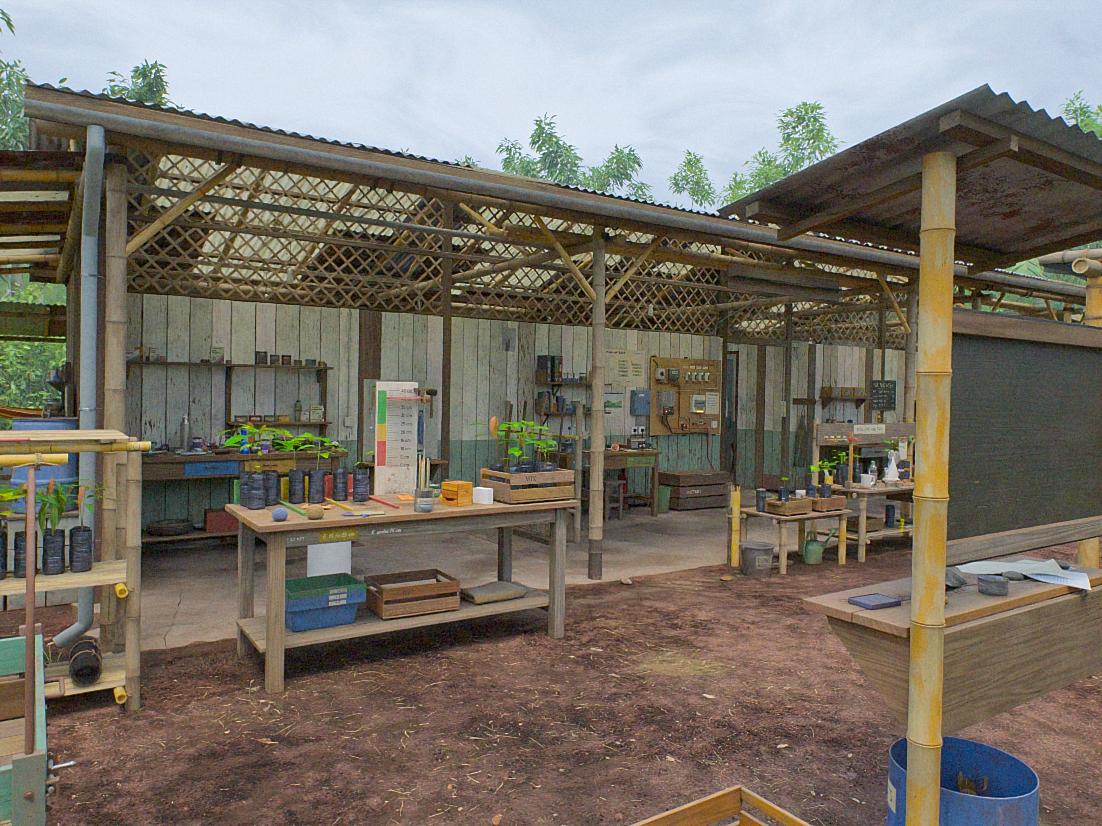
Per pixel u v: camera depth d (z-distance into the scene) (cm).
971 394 190.2
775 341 1104.3
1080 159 186.9
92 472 410.6
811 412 1151.0
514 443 869.0
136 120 377.2
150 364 666.3
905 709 180.8
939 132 161.1
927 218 172.4
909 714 176.0
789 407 1123.6
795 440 1132.5
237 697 360.4
